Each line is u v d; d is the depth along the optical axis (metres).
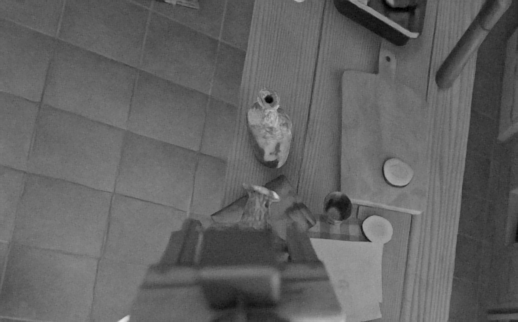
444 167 0.584
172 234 0.146
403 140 0.531
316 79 0.496
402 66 0.556
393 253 0.539
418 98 0.545
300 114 0.486
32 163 1.028
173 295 0.095
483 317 1.716
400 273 0.543
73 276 1.060
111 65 1.115
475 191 1.719
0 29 1.007
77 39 1.081
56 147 1.052
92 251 1.081
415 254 0.556
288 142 0.402
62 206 1.054
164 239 1.162
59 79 1.060
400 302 0.542
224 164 1.246
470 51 0.507
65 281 1.051
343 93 0.493
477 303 1.705
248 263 0.083
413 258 0.554
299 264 0.125
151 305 0.089
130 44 1.138
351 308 0.507
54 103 1.053
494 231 1.749
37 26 1.042
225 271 0.079
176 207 1.179
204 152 1.220
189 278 0.105
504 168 1.746
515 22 1.868
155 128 1.161
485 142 1.755
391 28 0.513
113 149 1.111
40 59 1.043
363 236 0.517
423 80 0.572
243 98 0.455
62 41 1.065
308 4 0.495
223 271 0.079
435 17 0.591
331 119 0.503
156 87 1.166
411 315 0.549
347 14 0.506
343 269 0.501
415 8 0.540
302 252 0.153
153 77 1.163
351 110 0.497
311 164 0.489
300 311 0.099
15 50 1.020
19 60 1.023
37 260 1.026
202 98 1.223
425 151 0.547
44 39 1.048
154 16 1.169
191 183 1.200
